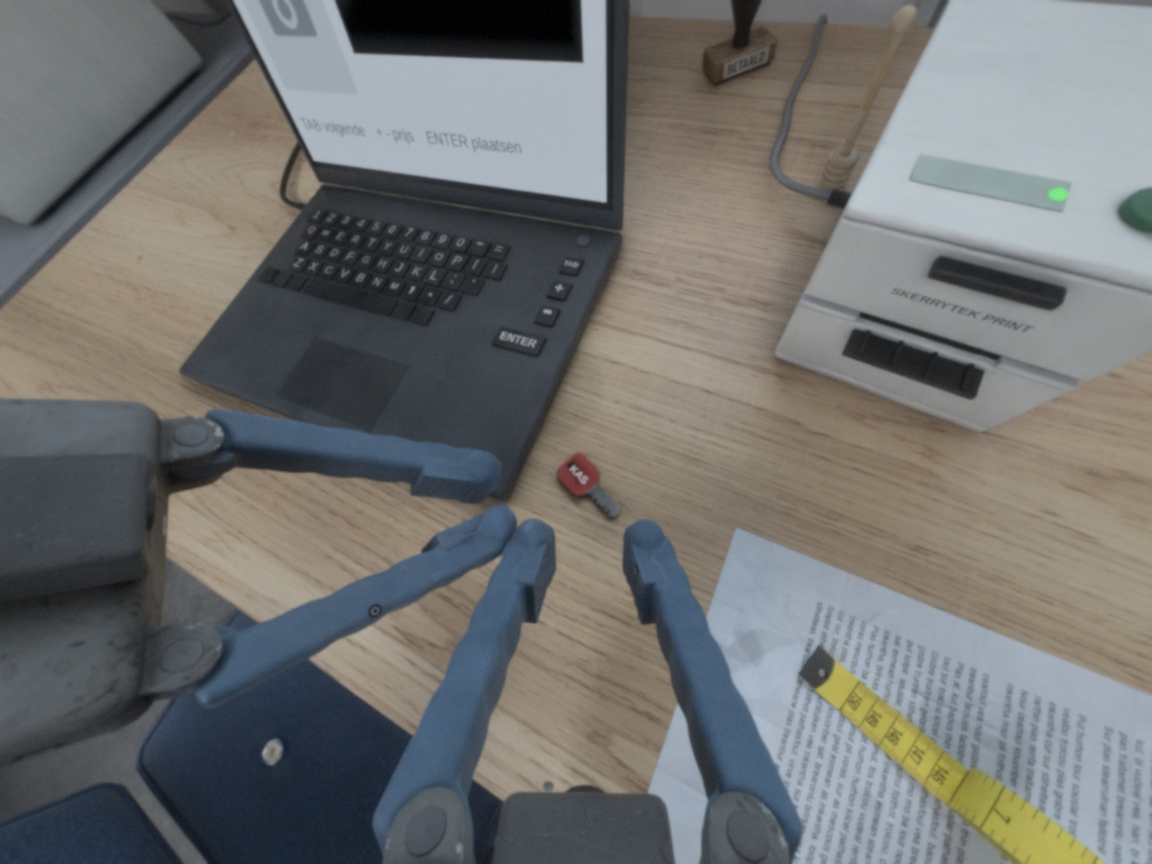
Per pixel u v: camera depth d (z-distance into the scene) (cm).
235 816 47.1
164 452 14.3
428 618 25.9
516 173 32.4
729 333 29.7
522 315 31.4
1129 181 15.2
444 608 25.9
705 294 31.3
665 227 34.4
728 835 9.5
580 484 26.8
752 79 39.4
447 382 30.2
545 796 7.7
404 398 30.3
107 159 59.2
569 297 31.2
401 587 16.7
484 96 29.1
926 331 20.0
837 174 31.3
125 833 45.2
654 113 39.9
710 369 28.9
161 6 89.7
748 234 32.7
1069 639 20.3
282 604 27.8
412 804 10.1
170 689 11.7
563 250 33.1
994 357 24.8
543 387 28.7
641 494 26.5
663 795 20.7
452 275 33.9
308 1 29.1
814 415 26.5
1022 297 15.5
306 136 38.0
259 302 36.9
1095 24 18.3
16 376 41.5
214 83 62.4
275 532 29.9
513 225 35.1
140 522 10.9
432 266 34.9
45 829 42.5
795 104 37.2
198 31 70.6
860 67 37.5
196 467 15.4
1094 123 16.4
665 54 43.1
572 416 29.4
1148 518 21.6
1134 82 16.8
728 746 11.5
